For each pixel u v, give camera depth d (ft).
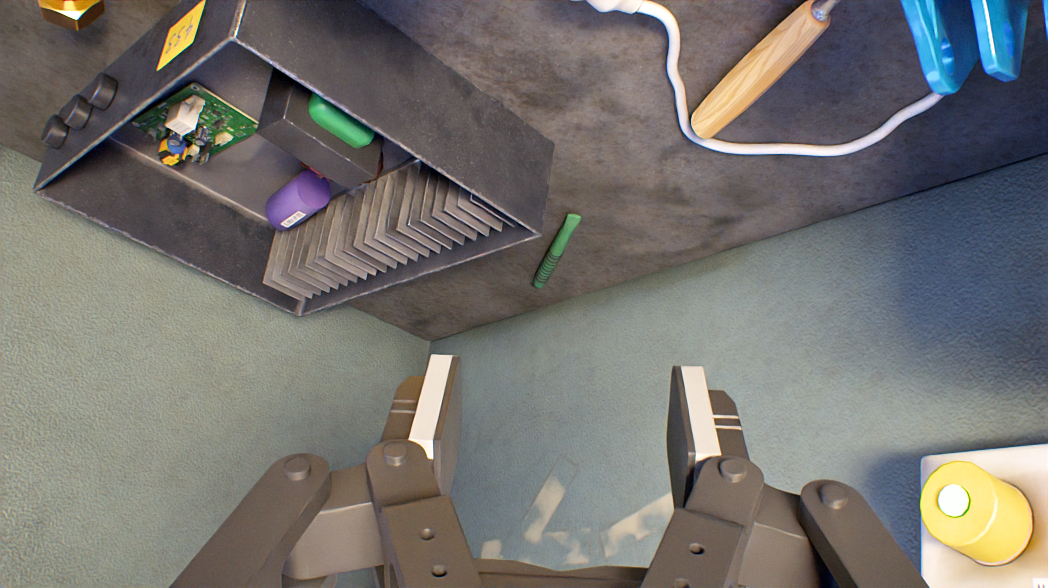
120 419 2.913
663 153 2.310
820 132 2.139
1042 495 1.712
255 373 3.228
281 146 2.099
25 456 2.724
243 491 3.128
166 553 2.933
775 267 2.557
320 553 0.622
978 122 2.022
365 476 0.643
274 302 2.924
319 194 2.617
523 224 2.221
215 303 3.178
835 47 1.889
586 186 2.501
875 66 1.919
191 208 2.783
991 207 2.147
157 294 3.055
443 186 2.362
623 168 2.397
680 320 2.756
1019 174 2.123
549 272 2.891
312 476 0.614
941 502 1.693
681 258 2.770
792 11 1.820
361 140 2.099
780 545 0.607
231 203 2.875
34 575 2.686
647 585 0.510
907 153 2.157
